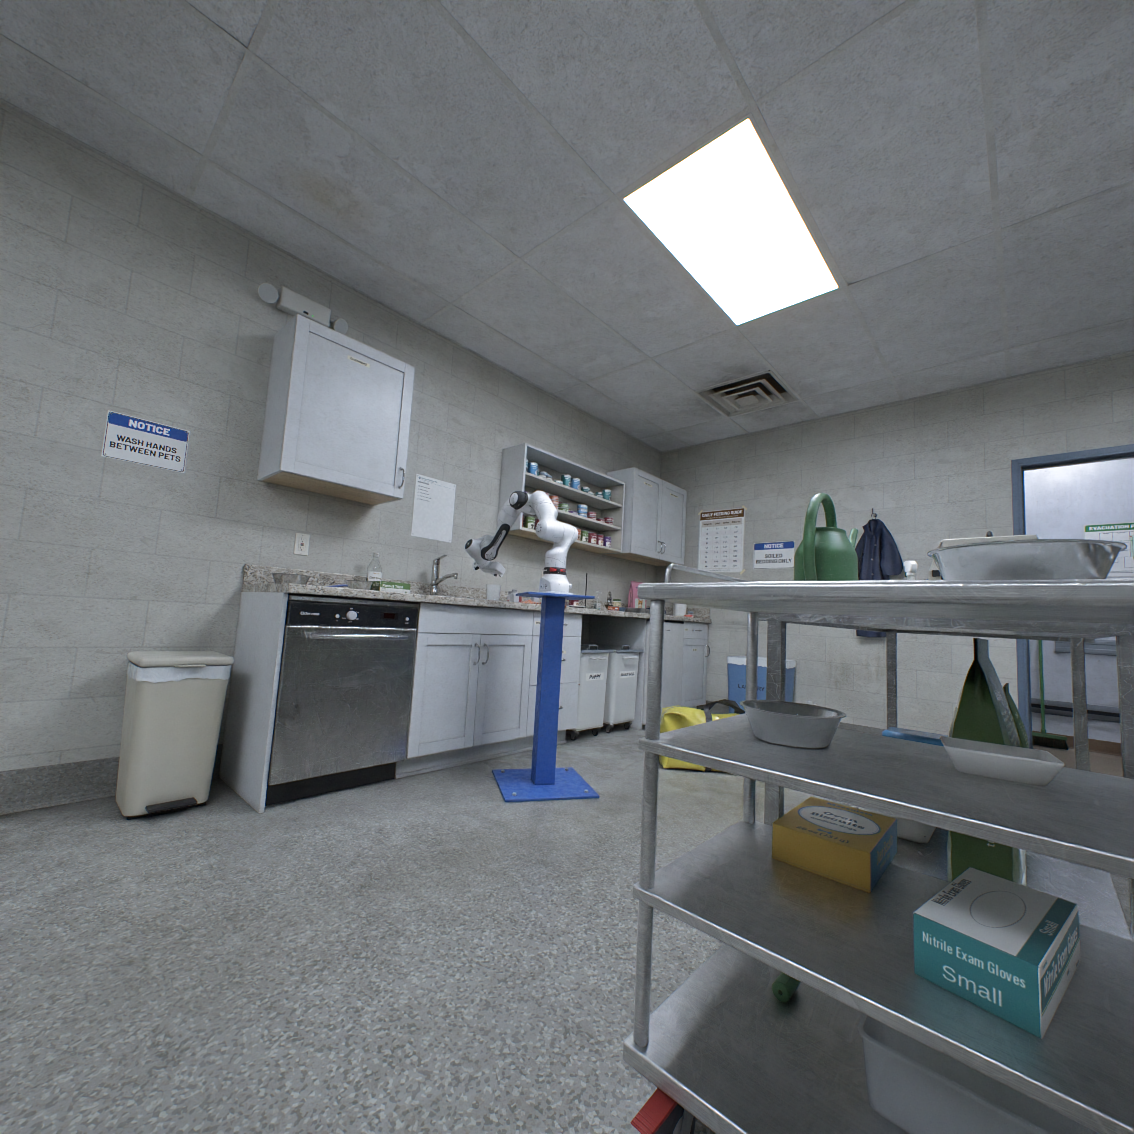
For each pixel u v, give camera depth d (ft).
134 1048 3.073
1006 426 11.416
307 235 8.268
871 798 2.052
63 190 6.728
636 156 6.543
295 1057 3.063
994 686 3.852
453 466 11.174
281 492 8.580
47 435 6.556
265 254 8.490
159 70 5.844
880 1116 2.343
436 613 8.495
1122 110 5.706
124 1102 2.747
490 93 5.865
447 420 11.085
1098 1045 1.835
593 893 5.068
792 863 3.081
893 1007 1.955
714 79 5.585
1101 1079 1.692
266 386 8.449
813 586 2.257
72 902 4.478
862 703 12.713
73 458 6.727
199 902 4.568
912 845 5.090
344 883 5.002
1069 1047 1.817
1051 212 7.059
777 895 2.725
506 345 11.246
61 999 3.414
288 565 8.634
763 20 5.030
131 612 7.120
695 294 9.171
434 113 6.136
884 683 12.442
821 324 9.858
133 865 5.137
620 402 13.818
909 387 12.136
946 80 5.483
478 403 11.729
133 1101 2.754
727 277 8.675
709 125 6.092
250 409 8.267
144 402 7.279
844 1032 2.819
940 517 12.048
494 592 11.080
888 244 7.778
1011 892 2.410
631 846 6.182
